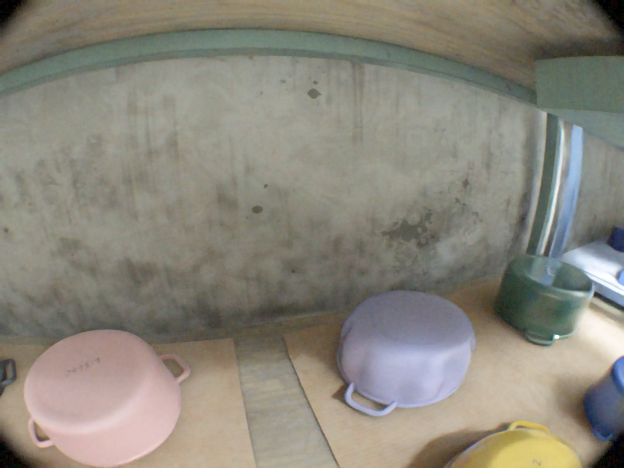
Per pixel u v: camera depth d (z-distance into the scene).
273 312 0.604
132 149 0.410
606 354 0.308
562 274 0.446
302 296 0.610
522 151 0.663
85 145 0.378
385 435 0.277
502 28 0.243
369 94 0.491
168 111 0.406
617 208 1.140
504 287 0.505
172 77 0.386
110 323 0.502
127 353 0.311
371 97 0.495
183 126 0.424
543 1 0.144
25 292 0.414
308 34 0.349
